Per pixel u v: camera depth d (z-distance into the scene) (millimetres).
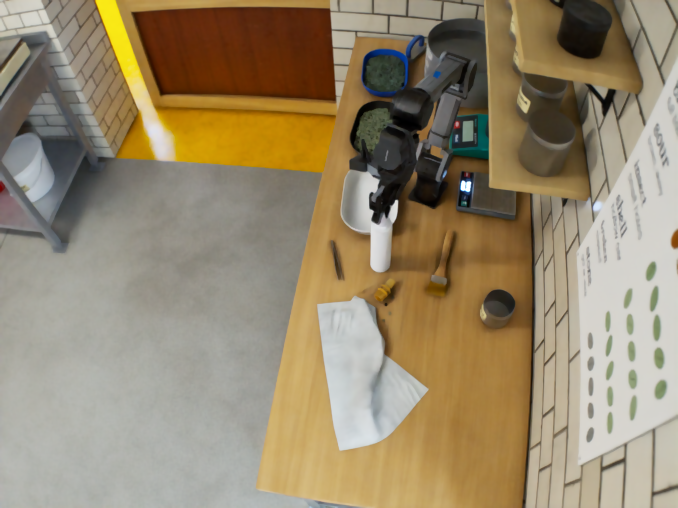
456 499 1116
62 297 2377
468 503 1109
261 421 2086
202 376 2183
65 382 2161
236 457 2011
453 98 1301
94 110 2509
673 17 599
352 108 1708
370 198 1150
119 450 2014
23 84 1941
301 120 2885
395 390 1250
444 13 1786
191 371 2194
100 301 2364
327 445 1189
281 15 2358
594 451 755
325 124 2864
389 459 1169
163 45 2582
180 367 2203
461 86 1268
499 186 1001
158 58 2667
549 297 1214
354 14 1851
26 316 2326
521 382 1249
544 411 1107
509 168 1002
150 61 2690
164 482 1952
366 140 1615
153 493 1927
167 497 1920
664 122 635
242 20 2405
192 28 2470
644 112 723
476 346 1300
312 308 1363
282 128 2859
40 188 2391
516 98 1100
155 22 2446
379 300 1360
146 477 1960
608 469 698
